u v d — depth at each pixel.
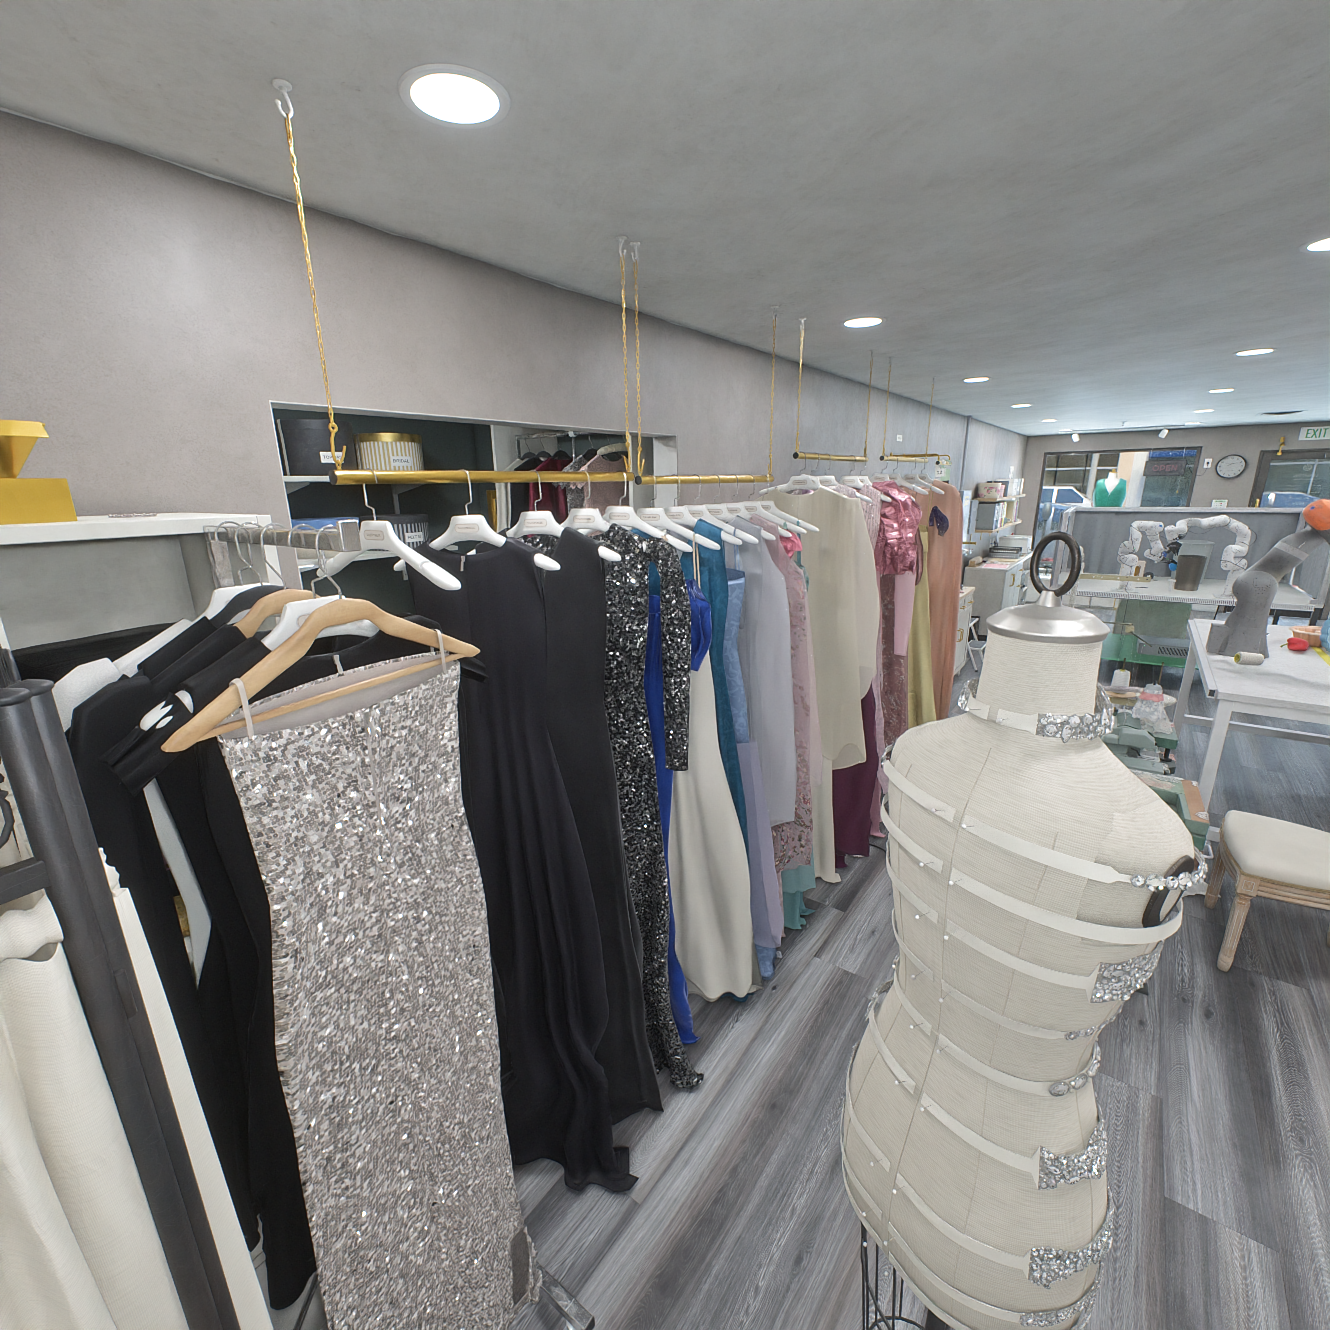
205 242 1.268
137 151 1.167
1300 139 1.202
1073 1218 0.690
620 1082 1.921
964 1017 0.714
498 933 1.648
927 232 1.623
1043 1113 0.689
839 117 1.102
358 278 1.512
